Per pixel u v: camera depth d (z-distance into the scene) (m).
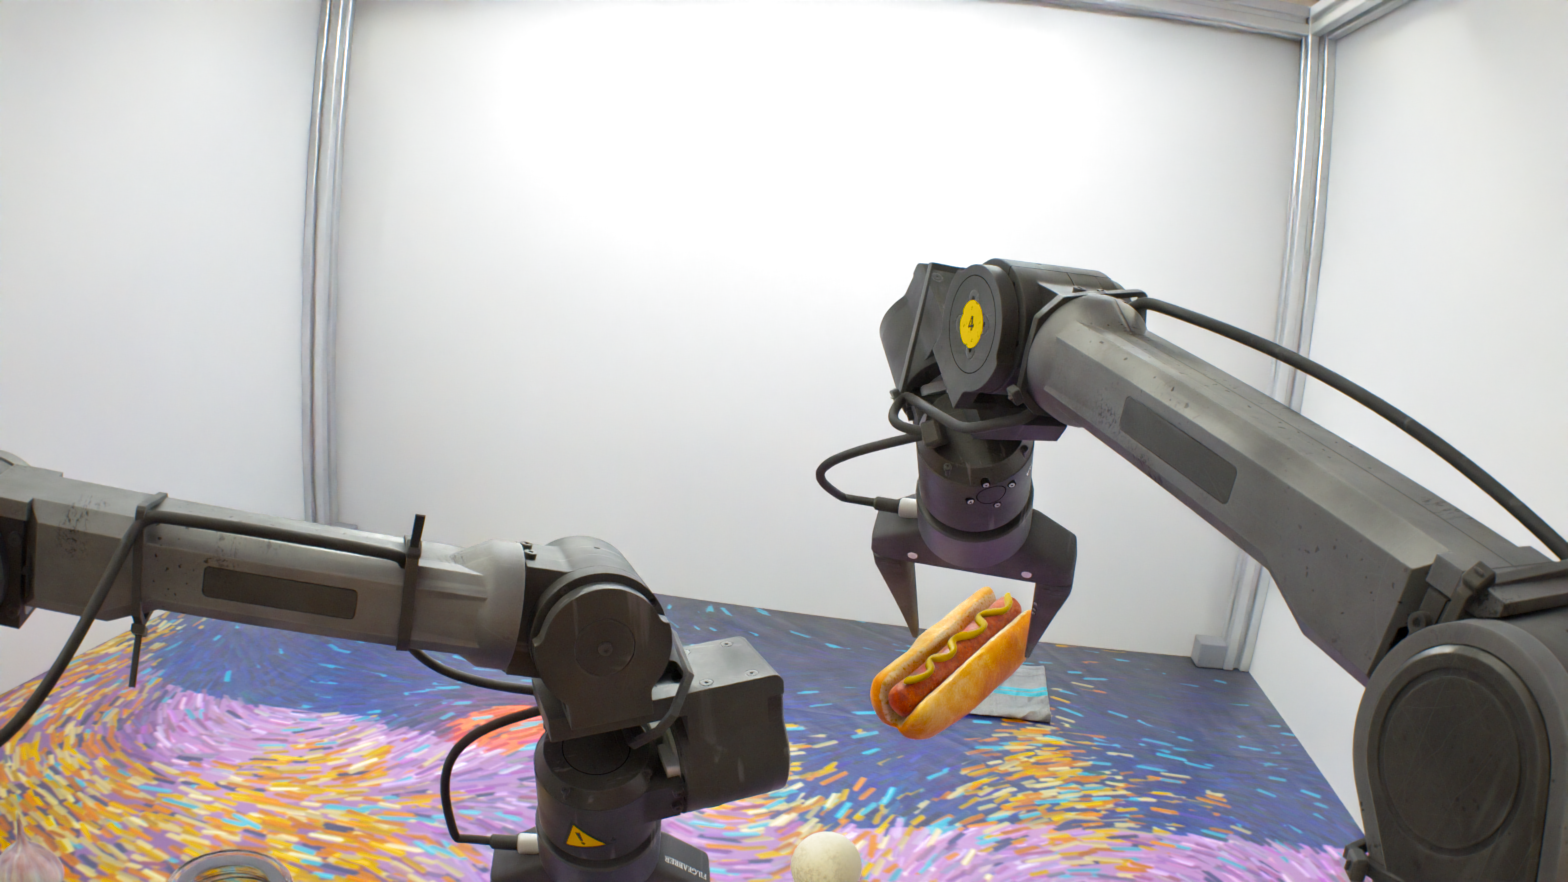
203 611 0.334
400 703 0.983
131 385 1.025
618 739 0.432
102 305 0.958
